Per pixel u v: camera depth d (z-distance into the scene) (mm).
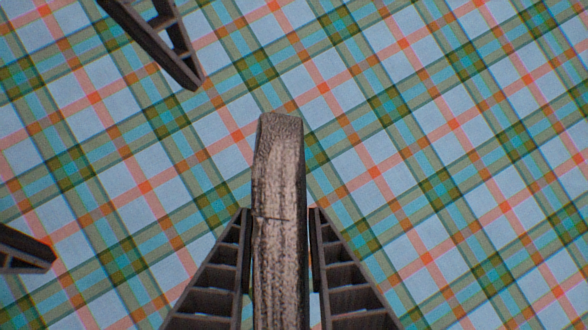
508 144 560
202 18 538
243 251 141
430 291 525
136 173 506
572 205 559
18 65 507
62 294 481
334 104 542
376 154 540
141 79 521
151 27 107
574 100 578
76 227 492
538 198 555
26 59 509
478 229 542
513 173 556
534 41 583
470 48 572
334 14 557
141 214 501
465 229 540
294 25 550
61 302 480
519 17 585
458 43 571
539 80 576
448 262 532
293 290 141
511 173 556
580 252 552
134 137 511
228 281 137
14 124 499
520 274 540
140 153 509
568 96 578
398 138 545
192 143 517
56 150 500
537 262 544
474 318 527
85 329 479
